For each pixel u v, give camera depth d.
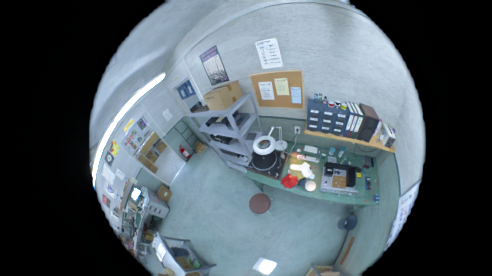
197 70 1.135
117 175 0.716
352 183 0.717
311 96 0.862
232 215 1.582
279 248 1.012
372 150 0.797
